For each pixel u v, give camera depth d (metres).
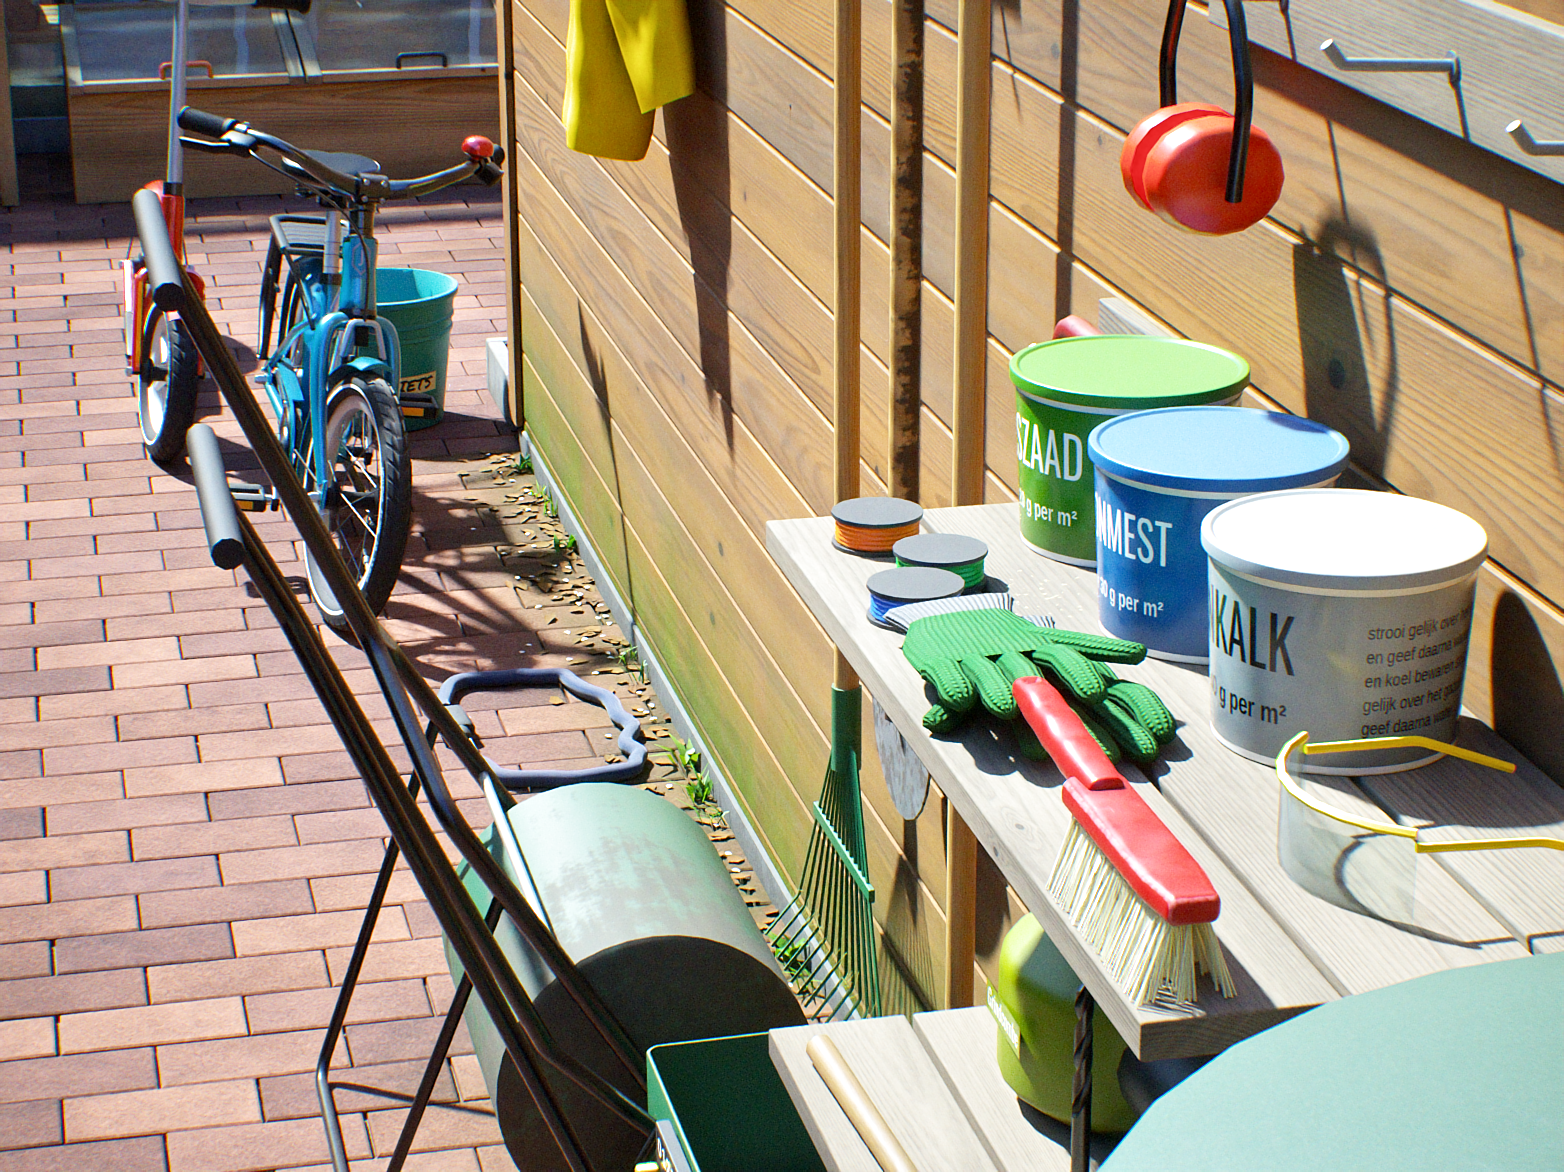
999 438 2.962
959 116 2.760
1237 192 2.143
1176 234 2.464
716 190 4.087
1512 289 1.912
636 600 4.879
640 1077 3.214
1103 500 2.095
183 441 5.750
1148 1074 2.242
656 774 4.460
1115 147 2.586
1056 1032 2.297
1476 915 1.725
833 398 3.569
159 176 7.854
